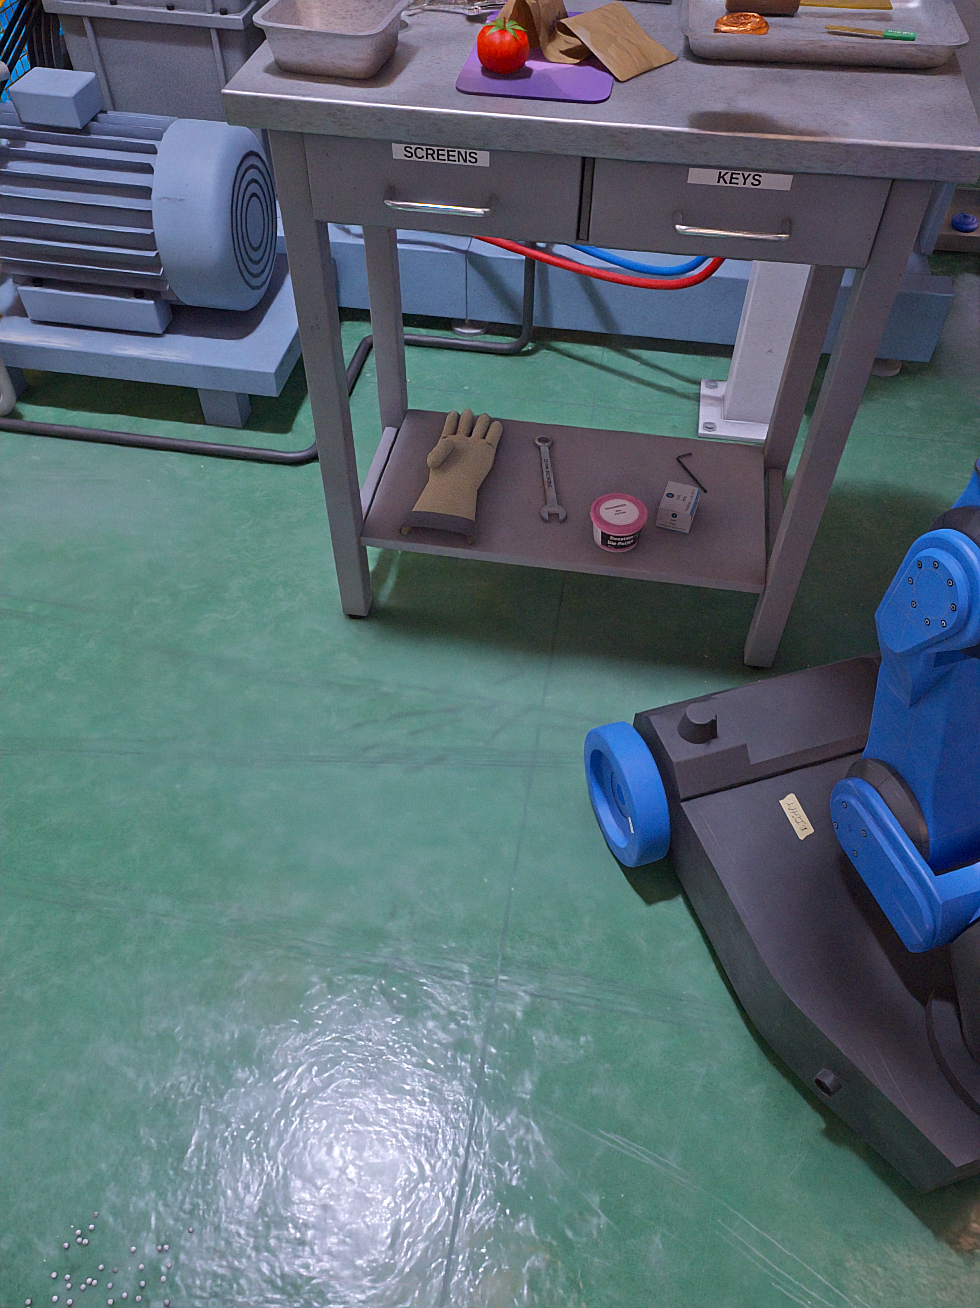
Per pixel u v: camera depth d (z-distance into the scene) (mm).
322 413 1440
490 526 1645
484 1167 1185
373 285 1649
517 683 1672
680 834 1345
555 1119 1221
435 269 2263
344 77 1119
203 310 2126
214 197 1846
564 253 2229
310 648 1717
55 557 1856
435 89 1108
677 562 1594
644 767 1321
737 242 1151
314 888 1419
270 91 1096
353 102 1083
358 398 2201
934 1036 1105
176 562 1852
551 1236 1140
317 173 1170
